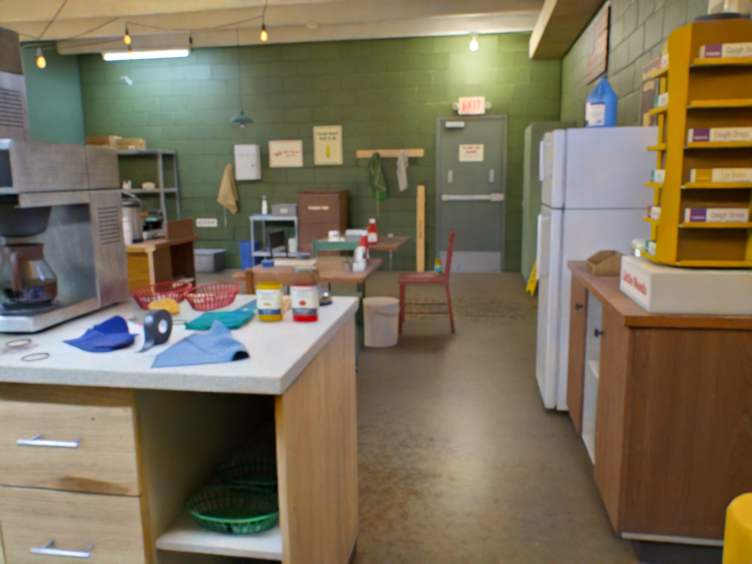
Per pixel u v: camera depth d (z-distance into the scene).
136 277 2.045
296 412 1.343
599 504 2.400
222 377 1.219
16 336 1.539
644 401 1.940
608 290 2.287
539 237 3.172
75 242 1.777
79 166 1.698
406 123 8.013
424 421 3.234
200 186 8.632
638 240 2.472
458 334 4.985
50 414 1.326
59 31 7.271
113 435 1.309
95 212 1.772
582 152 3.034
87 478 1.338
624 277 2.232
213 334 1.494
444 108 7.901
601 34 5.037
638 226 3.050
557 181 3.077
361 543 2.168
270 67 8.183
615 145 3.003
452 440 2.998
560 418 3.248
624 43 4.328
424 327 5.230
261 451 1.812
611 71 4.744
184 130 8.531
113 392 1.290
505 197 7.953
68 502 1.357
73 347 1.430
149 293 1.950
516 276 7.762
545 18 5.850
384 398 3.577
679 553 2.016
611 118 3.123
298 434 1.361
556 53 7.238
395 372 4.046
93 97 8.671
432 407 3.427
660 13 3.470
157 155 8.181
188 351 1.380
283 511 1.293
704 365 1.891
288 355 1.341
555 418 3.249
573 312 3.003
